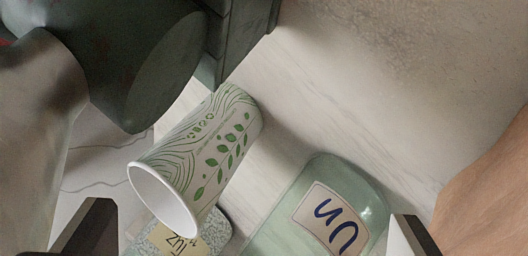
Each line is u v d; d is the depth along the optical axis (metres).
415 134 0.478
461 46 0.397
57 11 0.376
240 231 0.814
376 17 0.428
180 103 0.696
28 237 0.327
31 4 0.381
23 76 0.351
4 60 0.352
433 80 0.431
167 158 0.548
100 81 0.376
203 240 0.782
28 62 0.360
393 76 0.454
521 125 0.371
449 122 0.447
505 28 0.369
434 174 0.493
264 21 0.474
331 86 0.507
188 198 0.541
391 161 0.518
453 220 0.401
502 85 0.396
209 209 0.567
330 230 0.522
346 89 0.497
